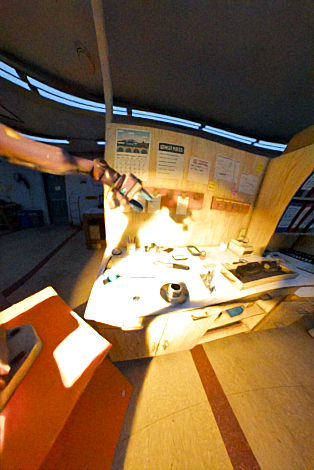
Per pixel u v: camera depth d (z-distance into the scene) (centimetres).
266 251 127.4
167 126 168.0
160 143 75.3
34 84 119.9
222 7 79.6
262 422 68.9
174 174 85.9
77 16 86.6
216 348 93.5
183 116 149.0
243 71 101.8
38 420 23.9
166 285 62.1
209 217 105.3
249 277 68.1
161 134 72.8
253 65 99.6
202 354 89.1
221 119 148.4
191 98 121.7
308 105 135.6
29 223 371.3
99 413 63.3
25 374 27.9
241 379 78.6
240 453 62.0
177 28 83.9
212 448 61.1
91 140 251.4
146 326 55.4
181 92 116.0
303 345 103.6
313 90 123.0
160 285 64.4
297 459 65.2
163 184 88.1
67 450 58.4
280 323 100.7
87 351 32.0
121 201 36.7
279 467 62.7
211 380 76.0
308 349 101.9
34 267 181.5
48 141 230.5
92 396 67.0
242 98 120.3
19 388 26.8
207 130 167.5
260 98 121.6
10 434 23.5
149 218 97.5
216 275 74.1
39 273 170.0
